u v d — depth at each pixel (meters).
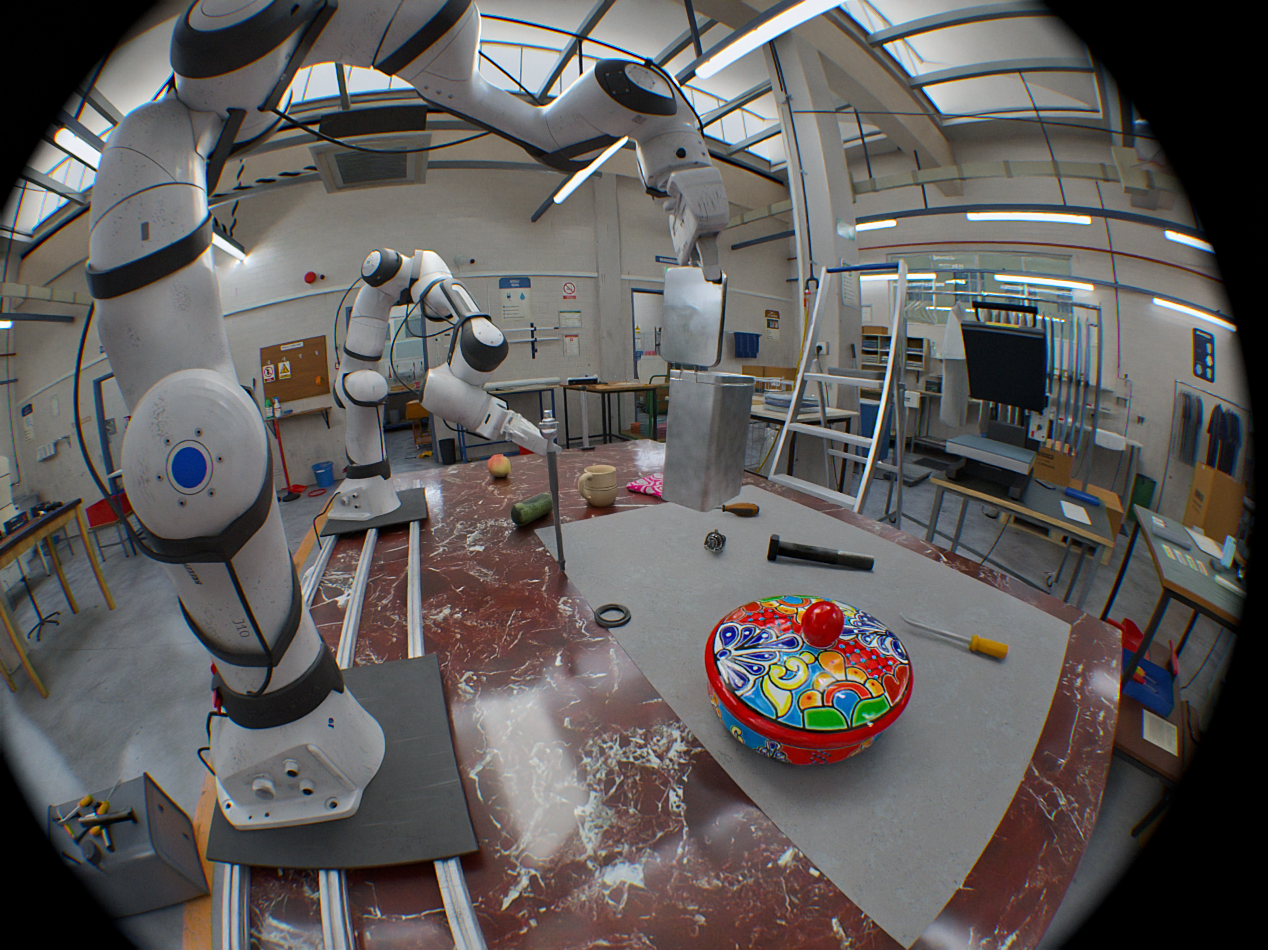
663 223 5.284
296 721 0.236
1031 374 0.917
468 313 0.735
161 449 0.116
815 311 1.514
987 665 0.357
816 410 2.182
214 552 0.152
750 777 0.314
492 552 0.835
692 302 0.452
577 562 0.783
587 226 4.852
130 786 0.321
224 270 2.974
